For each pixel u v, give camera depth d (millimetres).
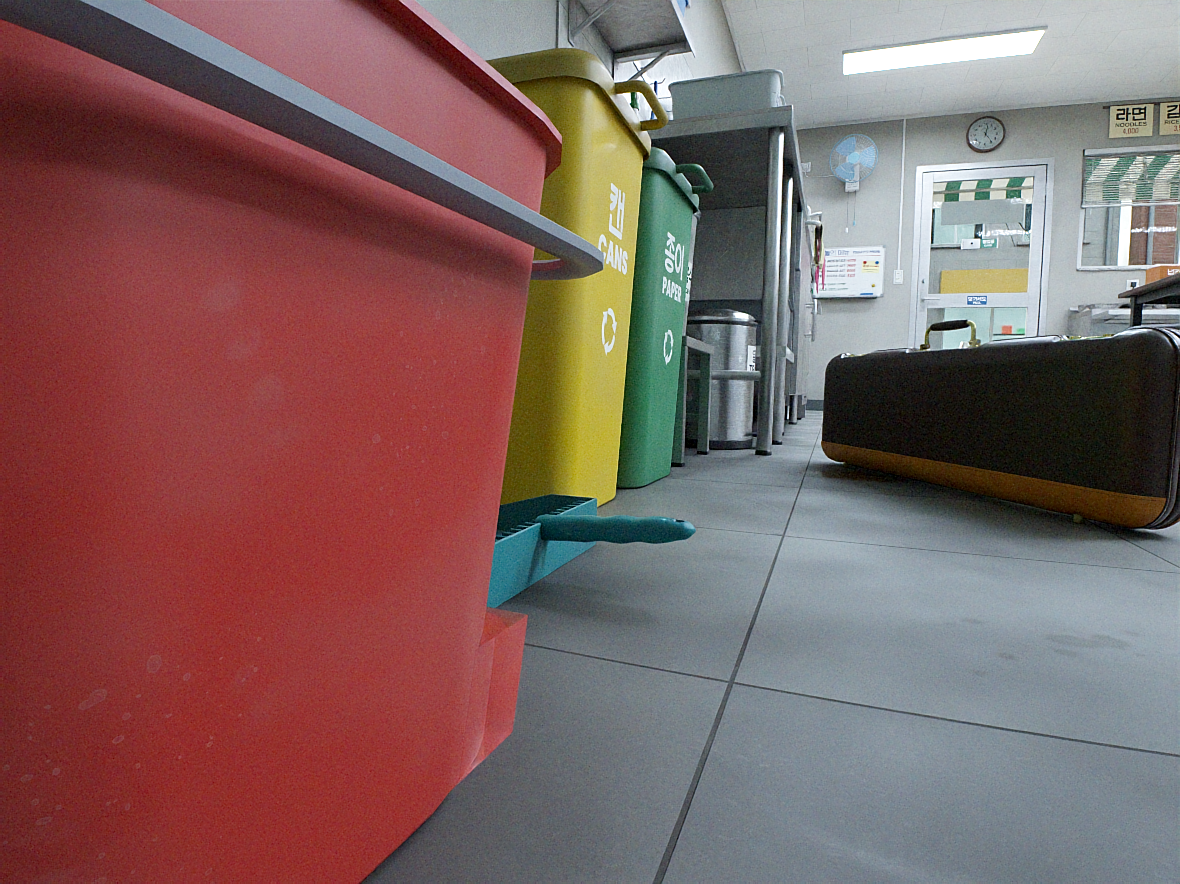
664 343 1093
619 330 884
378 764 199
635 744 293
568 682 354
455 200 164
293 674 161
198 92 102
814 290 5965
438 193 157
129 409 115
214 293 127
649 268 1000
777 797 255
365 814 196
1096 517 797
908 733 304
